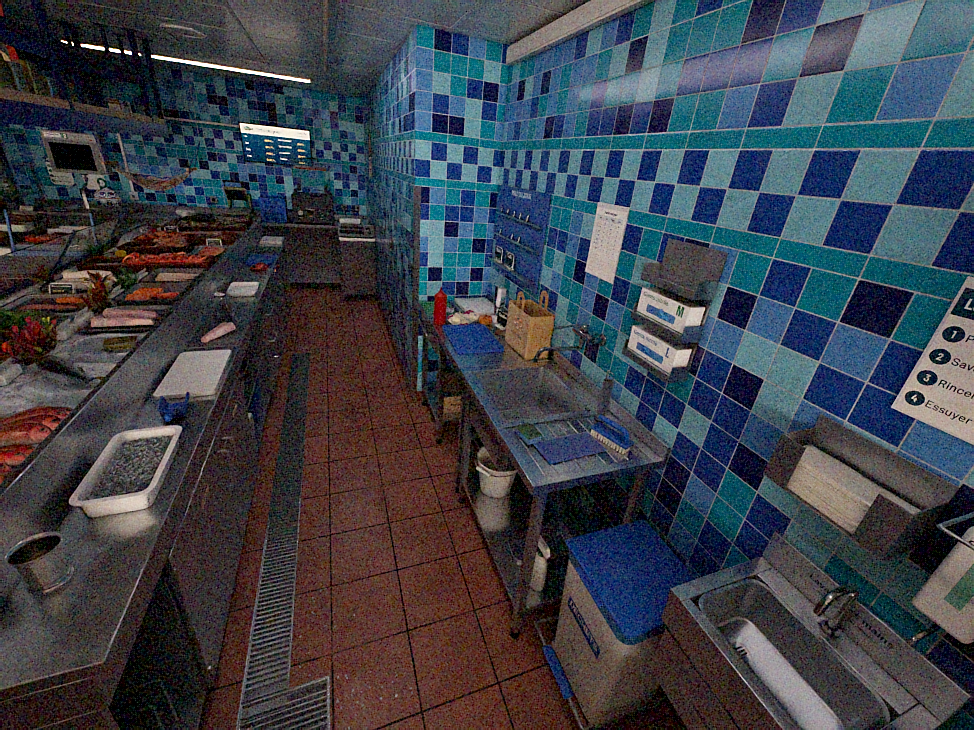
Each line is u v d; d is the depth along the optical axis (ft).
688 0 4.329
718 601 3.555
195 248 10.440
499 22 7.101
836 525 2.990
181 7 8.108
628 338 5.582
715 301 4.268
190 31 9.670
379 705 4.874
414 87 8.207
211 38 10.354
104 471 3.750
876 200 2.960
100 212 11.942
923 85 2.689
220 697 4.799
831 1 3.135
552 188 7.193
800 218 3.445
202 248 10.533
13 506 2.910
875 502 2.743
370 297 18.434
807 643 3.299
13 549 2.797
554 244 7.258
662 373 4.652
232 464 5.428
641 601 4.213
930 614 2.618
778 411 3.728
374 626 5.687
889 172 2.881
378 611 5.880
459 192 9.214
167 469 3.970
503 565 6.032
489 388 6.951
